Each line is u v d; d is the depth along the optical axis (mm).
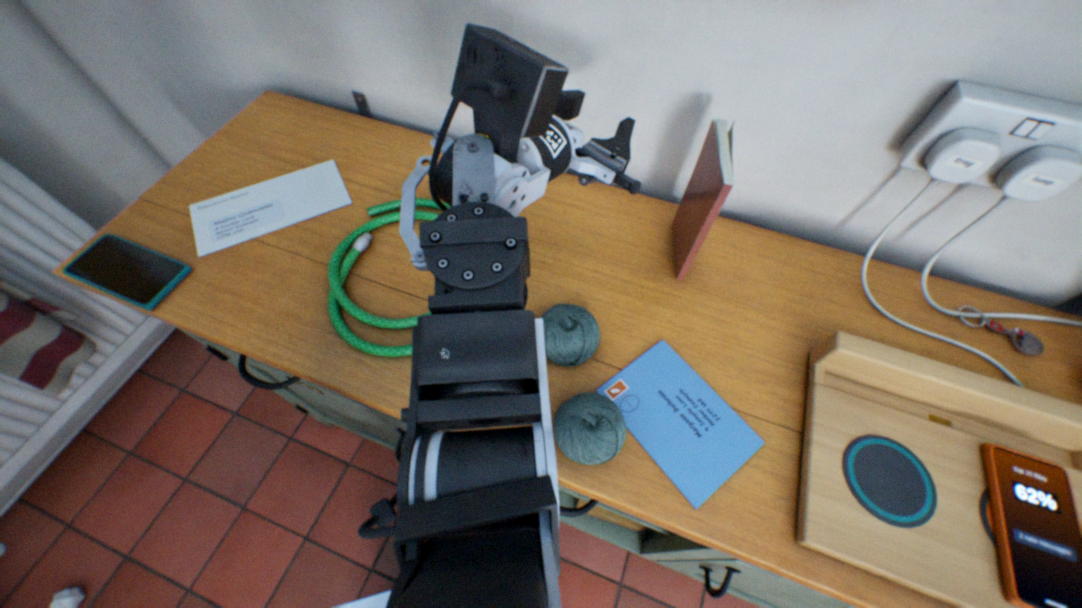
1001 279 605
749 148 584
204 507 1173
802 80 495
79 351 1019
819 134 536
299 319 565
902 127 497
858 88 482
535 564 191
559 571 220
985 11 396
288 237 634
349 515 1168
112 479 1206
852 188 577
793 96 512
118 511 1165
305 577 1095
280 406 1317
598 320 570
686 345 553
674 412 505
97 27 882
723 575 841
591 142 393
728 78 522
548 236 641
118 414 1298
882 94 478
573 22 535
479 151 304
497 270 261
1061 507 432
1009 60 417
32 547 1120
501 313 259
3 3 891
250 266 607
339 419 1097
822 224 638
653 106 586
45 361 960
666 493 463
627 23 514
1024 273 585
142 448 1249
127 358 1335
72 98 1037
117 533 1139
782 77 500
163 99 1008
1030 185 443
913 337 563
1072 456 479
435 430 259
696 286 599
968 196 531
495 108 288
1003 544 416
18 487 1174
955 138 444
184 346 1414
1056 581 400
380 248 626
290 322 562
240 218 648
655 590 1091
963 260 602
